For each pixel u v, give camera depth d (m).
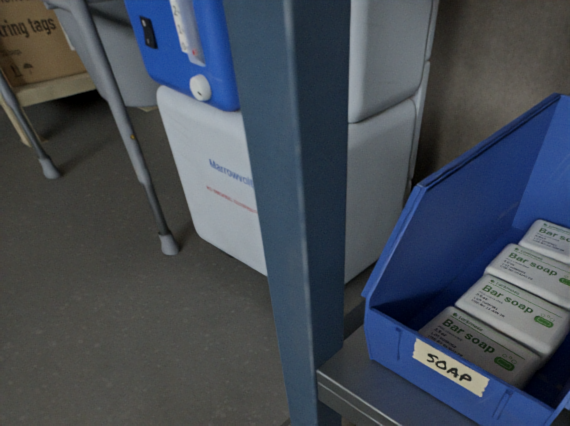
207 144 0.658
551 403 0.310
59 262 0.908
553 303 0.345
